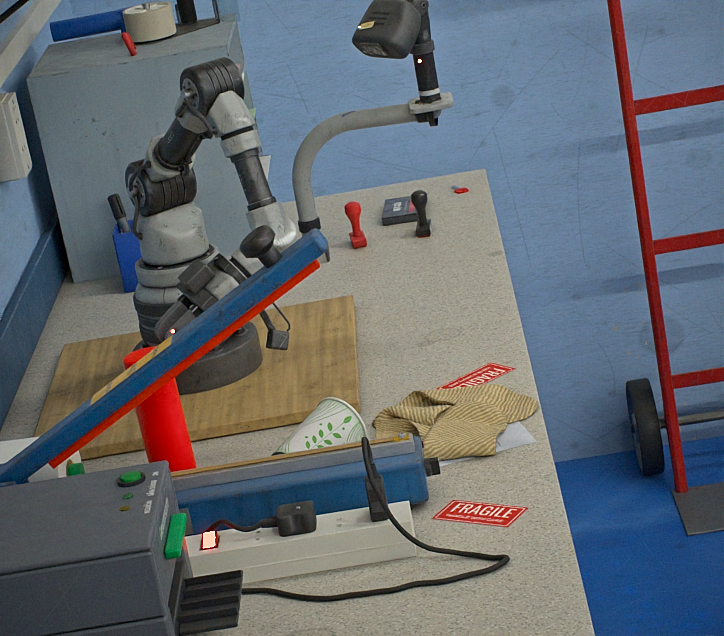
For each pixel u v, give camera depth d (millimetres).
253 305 2350
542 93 4239
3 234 3210
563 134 4267
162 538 2097
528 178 4297
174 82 3391
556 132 4265
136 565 2028
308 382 2813
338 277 3283
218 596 2160
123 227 3420
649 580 3922
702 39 4204
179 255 2831
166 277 2829
